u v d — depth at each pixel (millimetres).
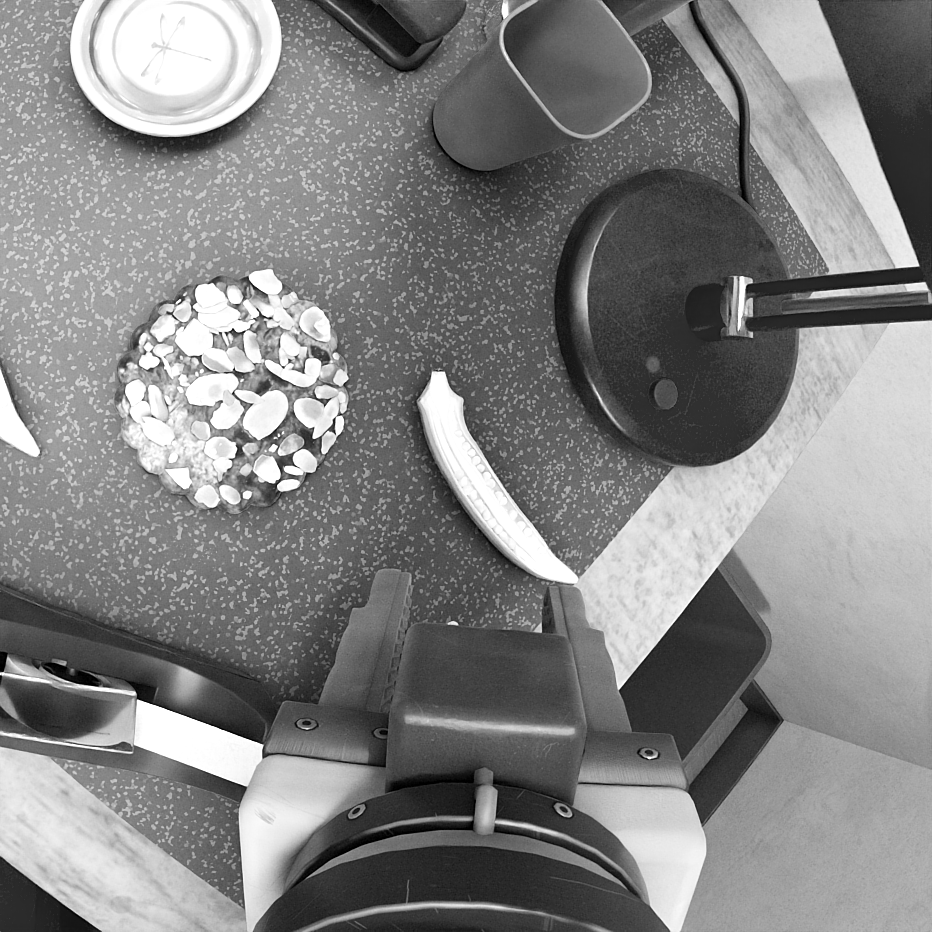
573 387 446
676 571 481
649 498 470
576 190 444
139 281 351
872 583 912
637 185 441
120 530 352
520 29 356
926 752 1110
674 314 447
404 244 403
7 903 956
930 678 957
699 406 459
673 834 136
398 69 398
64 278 336
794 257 516
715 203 463
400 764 134
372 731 163
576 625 244
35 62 322
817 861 1157
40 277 332
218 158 363
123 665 318
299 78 377
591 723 191
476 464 410
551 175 437
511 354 430
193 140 357
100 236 342
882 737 1188
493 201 423
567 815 125
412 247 405
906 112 52
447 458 408
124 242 347
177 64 343
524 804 124
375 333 399
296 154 378
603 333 432
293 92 376
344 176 389
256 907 139
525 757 133
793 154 517
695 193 456
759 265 477
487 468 415
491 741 132
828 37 466
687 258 451
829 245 532
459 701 135
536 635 162
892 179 57
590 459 452
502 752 133
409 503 410
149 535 358
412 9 353
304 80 378
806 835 1212
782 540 998
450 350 416
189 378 347
